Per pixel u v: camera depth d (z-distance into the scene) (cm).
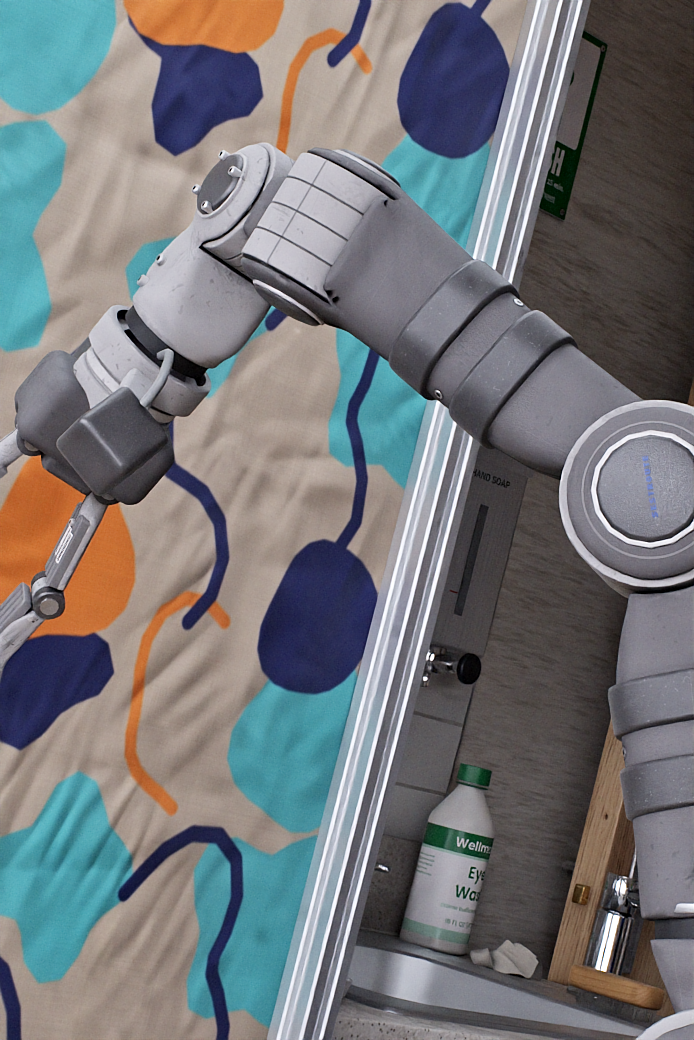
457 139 174.1
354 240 86.5
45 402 93.5
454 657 270.9
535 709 295.3
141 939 162.8
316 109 164.7
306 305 87.5
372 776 171.3
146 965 163.3
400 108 170.0
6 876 154.6
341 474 170.2
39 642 154.2
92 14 151.3
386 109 169.1
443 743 285.0
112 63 152.8
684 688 81.4
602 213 293.2
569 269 290.4
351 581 172.0
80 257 152.9
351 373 169.7
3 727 153.1
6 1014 155.8
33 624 98.6
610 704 83.1
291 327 165.5
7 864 154.5
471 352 85.4
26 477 152.0
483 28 174.5
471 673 269.2
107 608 157.6
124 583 158.3
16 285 149.8
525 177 174.8
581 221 290.9
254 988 170.3
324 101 165.1
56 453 94.4
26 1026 157.0
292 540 167.8
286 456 166.5
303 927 171.6
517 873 296.6
